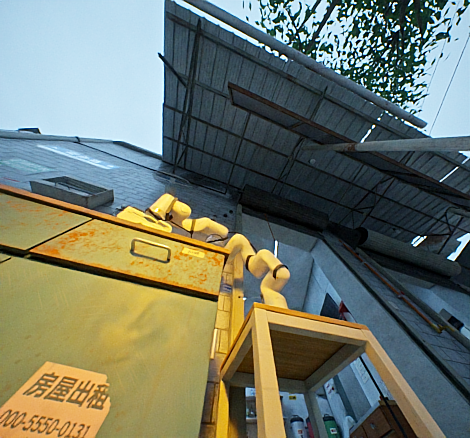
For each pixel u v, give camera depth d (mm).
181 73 2357
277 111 1828
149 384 226
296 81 2322
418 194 3362
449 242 4040
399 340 1236
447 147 852
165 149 3154
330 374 505
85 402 195
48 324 243
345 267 1906
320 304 3508
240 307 837
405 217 3745
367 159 2338
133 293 329
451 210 3361
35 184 1061
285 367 545
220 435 420
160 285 396
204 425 488
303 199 3628
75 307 274
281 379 573
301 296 4354
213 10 1969
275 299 634
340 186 3393
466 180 3139
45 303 264
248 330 398
